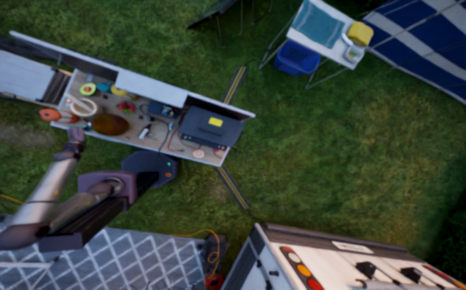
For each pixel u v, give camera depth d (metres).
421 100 2.401
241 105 1.864
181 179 1.846
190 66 1.694
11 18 1.353
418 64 1.982
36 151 1.532
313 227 2.342
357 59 1.333
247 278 1.399
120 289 1.892
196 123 0.856
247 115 0.834
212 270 1.931
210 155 1.136
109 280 1.849
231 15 1.702
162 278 1.977
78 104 0.841
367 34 1.278
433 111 2.482
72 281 1.770
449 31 1.522
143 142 1.035
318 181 2.241
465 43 1.576
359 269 1.344
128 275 1.888
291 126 2.027
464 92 2.272
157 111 0.977
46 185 0.527
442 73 2.021
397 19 1.558
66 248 0.584
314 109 2.063
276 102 1.940
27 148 1.514
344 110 2.152
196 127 0.859
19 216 0.452
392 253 1.886
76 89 0.922
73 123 0.943
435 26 1.523
